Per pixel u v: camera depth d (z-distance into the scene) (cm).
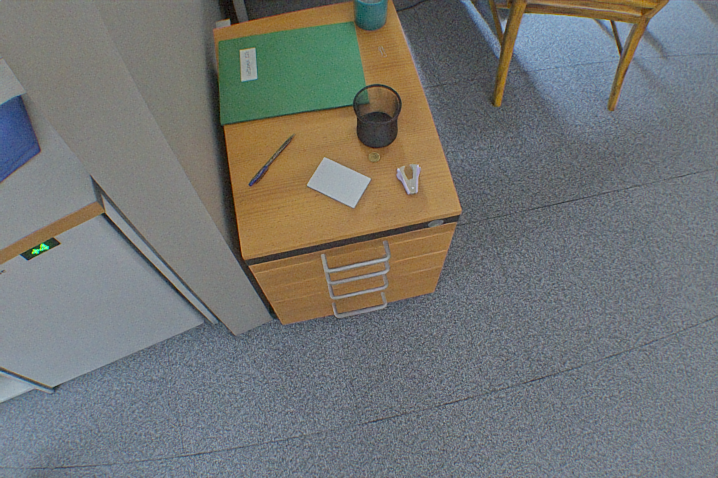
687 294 171.1
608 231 179.7
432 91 199.4
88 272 112.4
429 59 204.5
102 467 155.0
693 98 199.2
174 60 95.4
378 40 133.7
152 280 128.6
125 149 77.2
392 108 121.4
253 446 158.2
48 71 58.2
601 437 156.2
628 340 166.6
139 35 72.6
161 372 166.0
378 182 120.2
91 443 157.7
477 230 180.6
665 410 157.8
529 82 200.7
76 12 53.4
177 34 101.7
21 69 55.5
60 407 161.5
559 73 202.2
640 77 202.2
